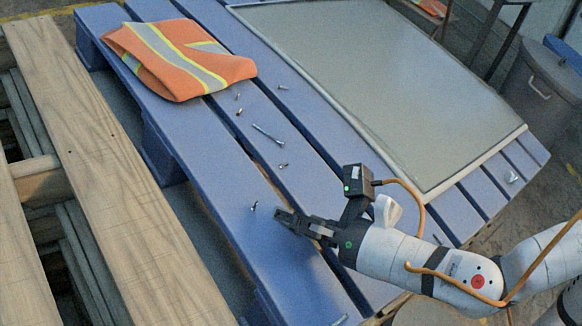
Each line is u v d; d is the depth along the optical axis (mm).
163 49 977
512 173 708
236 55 1009
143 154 951
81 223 831
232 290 746
